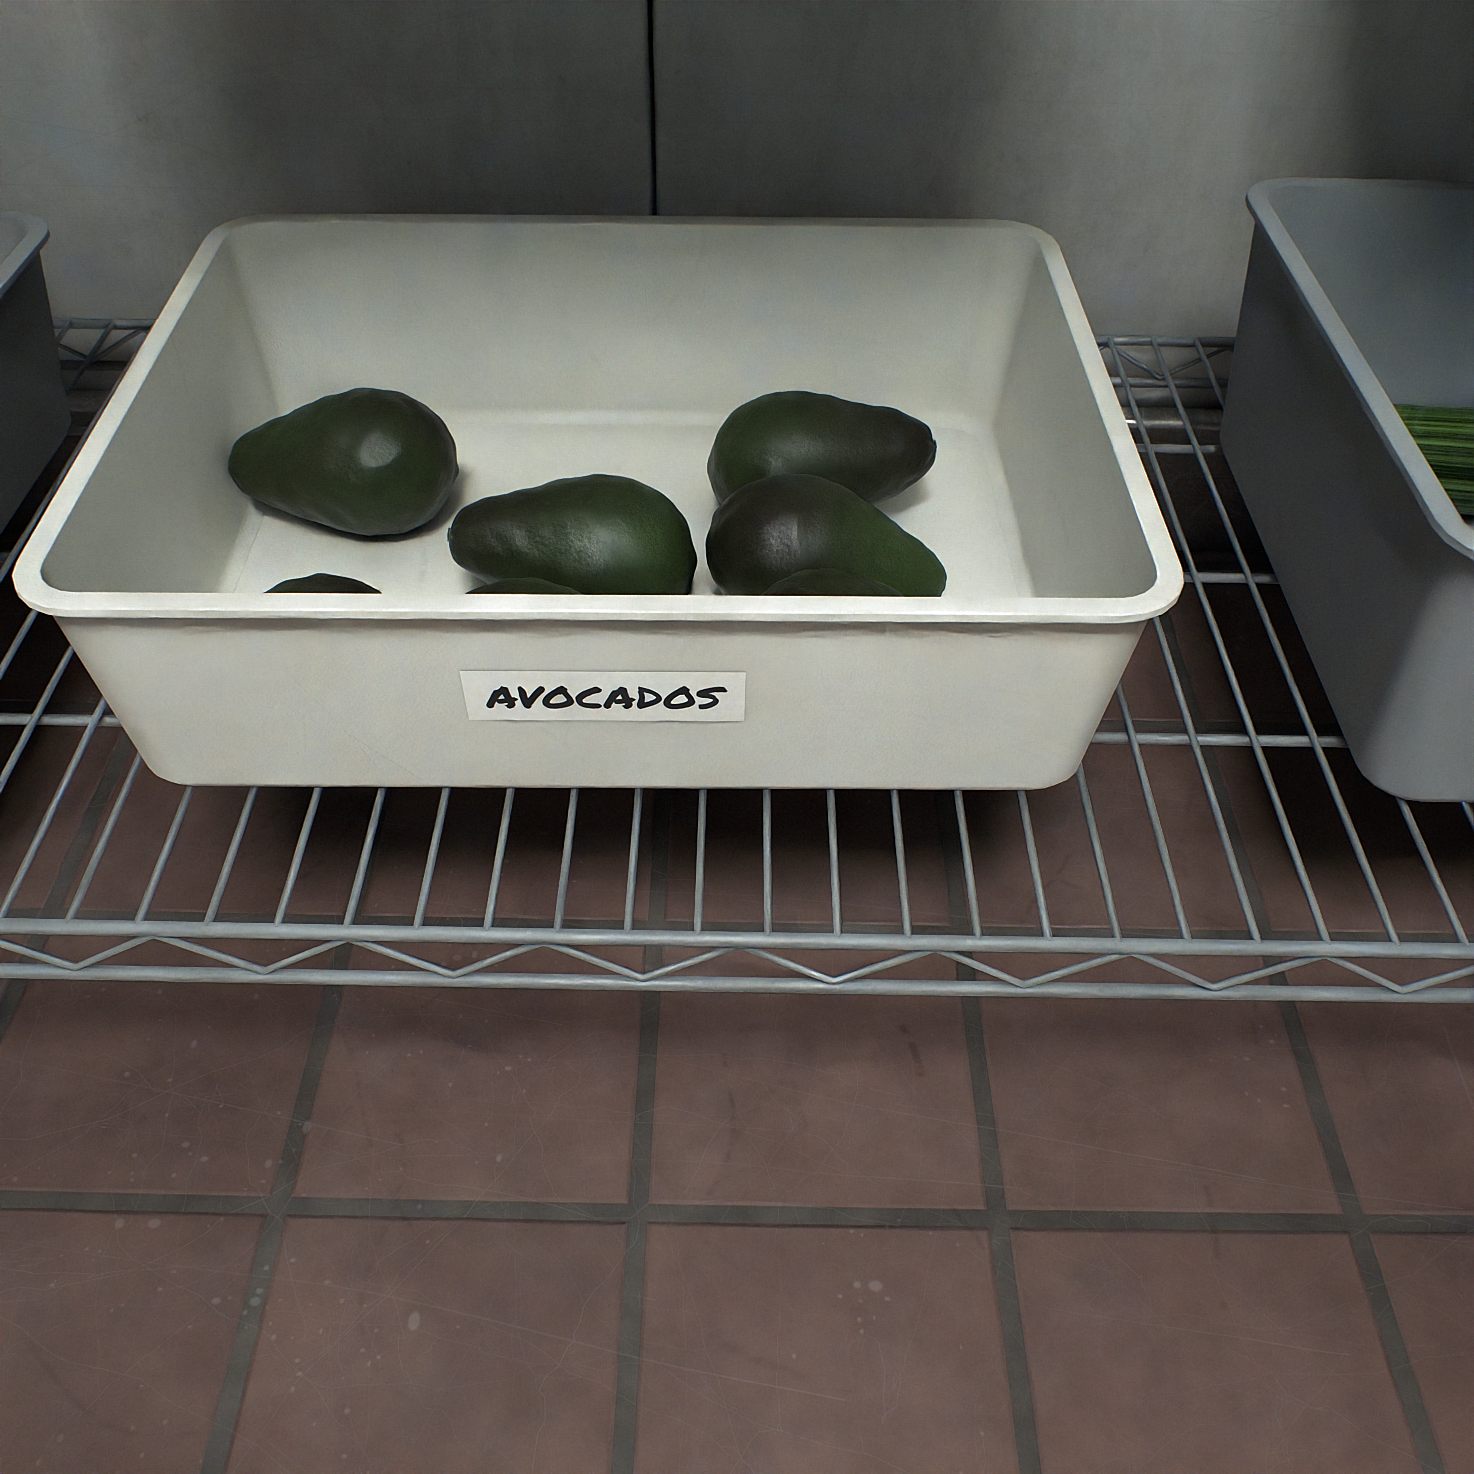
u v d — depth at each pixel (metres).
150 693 0.506
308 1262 0.581
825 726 0.522
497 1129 0.626
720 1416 0.540
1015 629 0.483
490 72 0.745
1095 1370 0.554
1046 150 0.770
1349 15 0.719
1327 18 0.720
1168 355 0.855
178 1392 0.543
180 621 0.478
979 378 0.725
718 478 0.642
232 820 0.755
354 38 0.733
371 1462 0.526
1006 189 0.785
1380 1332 0.565
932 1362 0.555
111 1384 0.545
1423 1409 0.544
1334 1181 0.613
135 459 0.558
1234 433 0.701
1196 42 0.730
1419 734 0.524
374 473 0.620
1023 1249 0.589
